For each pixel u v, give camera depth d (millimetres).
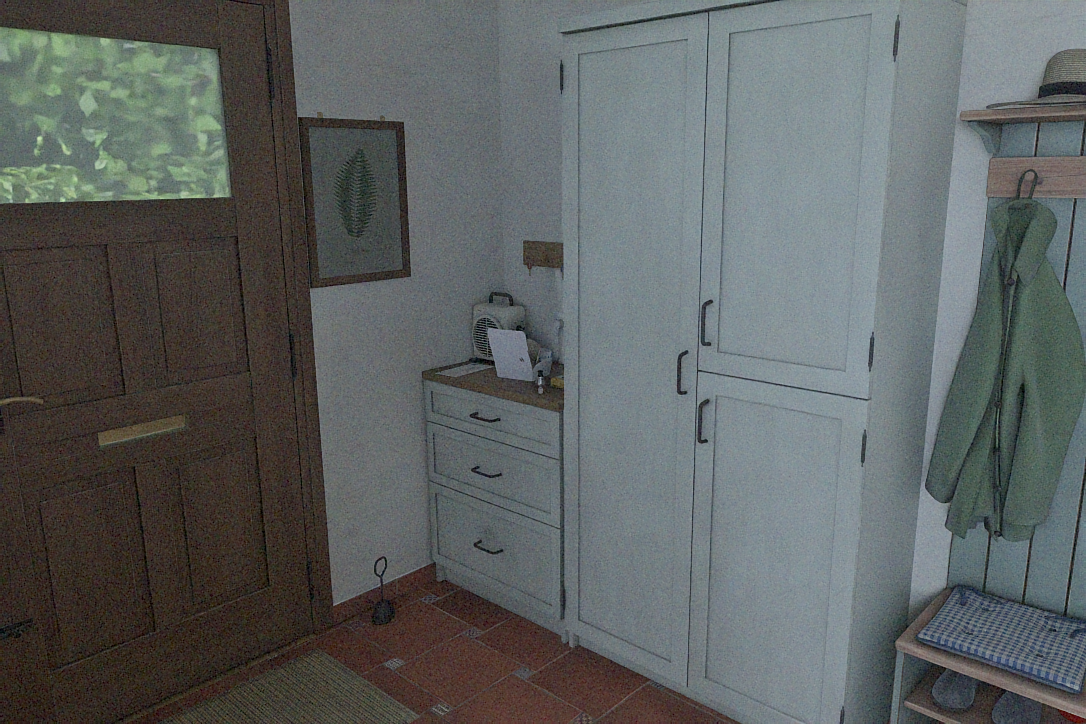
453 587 3401
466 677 2791
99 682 2515
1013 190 2116
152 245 2453
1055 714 2150
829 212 2037
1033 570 2256
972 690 2187
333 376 2963
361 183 2925
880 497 2207
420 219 3145
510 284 3489
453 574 3421
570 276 2638
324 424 2965
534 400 2834
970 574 2372
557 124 3167
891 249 2012
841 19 1939
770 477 2276
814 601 2249
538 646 2970
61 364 2313
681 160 2297
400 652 2941
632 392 2555
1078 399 2034
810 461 2186
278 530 2891
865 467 2099
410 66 3011
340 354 2971
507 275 3492
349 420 3041
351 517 3112
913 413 2301
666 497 2535
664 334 2436
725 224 2237
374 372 3092
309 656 2913
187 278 2536
